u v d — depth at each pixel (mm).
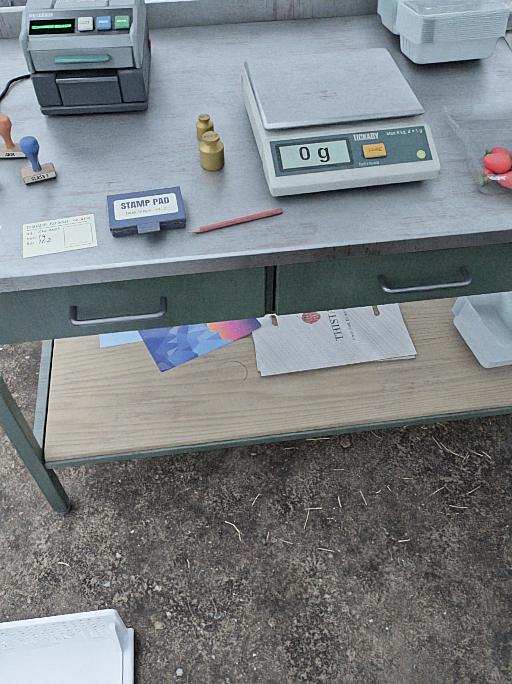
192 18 1333
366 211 953
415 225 932
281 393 1456
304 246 907
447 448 1667
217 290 991
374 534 1520
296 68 1066
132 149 1058
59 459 1366
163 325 1039
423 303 1632
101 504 1571
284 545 1504
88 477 1618
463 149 1054
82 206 964
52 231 927
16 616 1403
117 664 1306
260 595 1430
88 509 1563
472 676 1325
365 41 1296
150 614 1405
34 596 1431
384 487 1597
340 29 1330
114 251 900
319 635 1377
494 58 1248
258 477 1616
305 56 1092
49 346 1572
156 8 1308
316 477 1615
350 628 1385
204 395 1453
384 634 1377
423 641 1368
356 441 1682
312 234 921
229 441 1398
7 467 1638
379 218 943
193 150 1055
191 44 1291
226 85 1188
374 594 1430
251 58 1253
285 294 1020
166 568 1470
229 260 905
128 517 1549
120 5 1049
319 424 1403
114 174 1015
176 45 1289
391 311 1606
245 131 1090
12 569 1470
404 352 1522
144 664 1341
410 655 1351
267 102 999
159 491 1593
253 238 916
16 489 1598
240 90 1176
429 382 1473
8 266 881
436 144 1063
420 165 972
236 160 1037
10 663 1333
